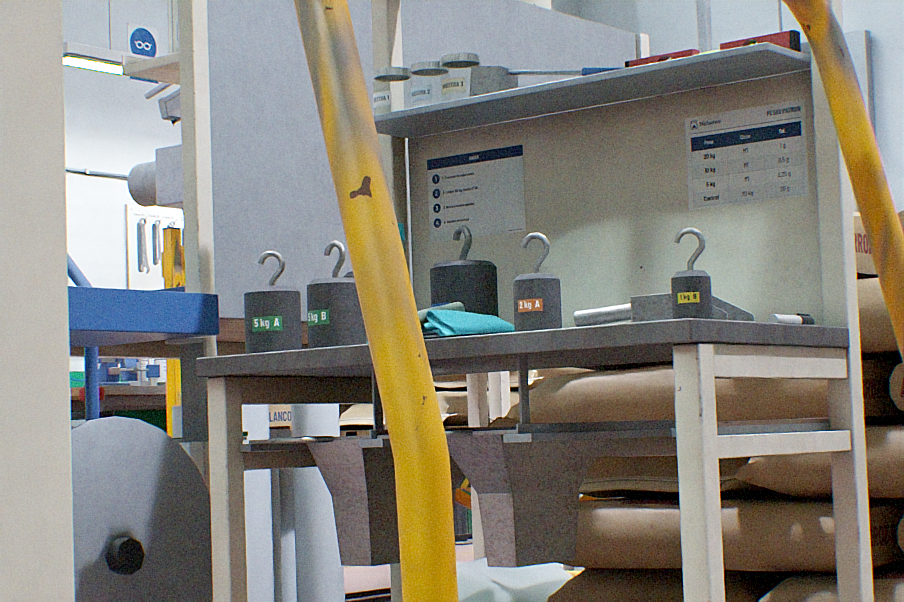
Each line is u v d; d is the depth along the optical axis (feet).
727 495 11.437
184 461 9.912
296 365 8.830
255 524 11.311
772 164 9.035
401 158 10.490
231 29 11.228
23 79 3.036
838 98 4.228
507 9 13.562
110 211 29.166
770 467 10.480
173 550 9.801
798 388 10.402
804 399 10.376
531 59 13.761
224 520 9.200
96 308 9.359
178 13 10.983
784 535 10.428
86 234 28.738
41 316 3.029
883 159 35.684
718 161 9.231
